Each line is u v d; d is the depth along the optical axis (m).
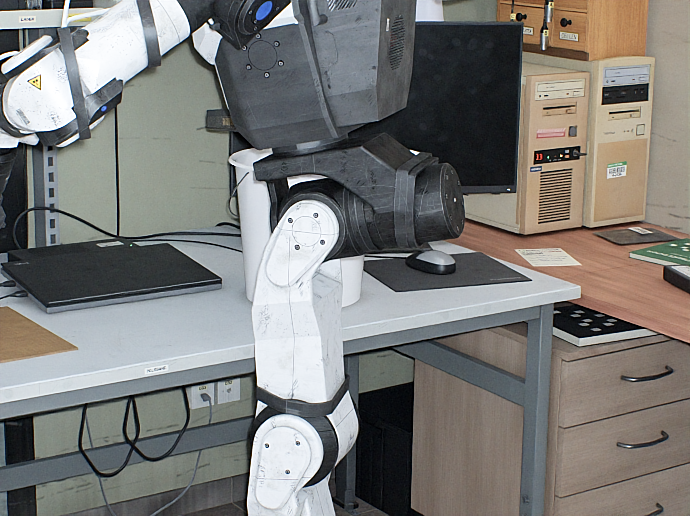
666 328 2.771
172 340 2.555
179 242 3.246
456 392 3.307
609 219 3.509
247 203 2.726
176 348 2.512
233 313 2.719
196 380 2.556
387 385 3.908
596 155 3.444
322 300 2.313
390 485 3.613
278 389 2.345
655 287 3.008
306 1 2.141
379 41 2.125
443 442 3.371
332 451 2.325
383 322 2.690
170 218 3.452
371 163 2.201
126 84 3.321
